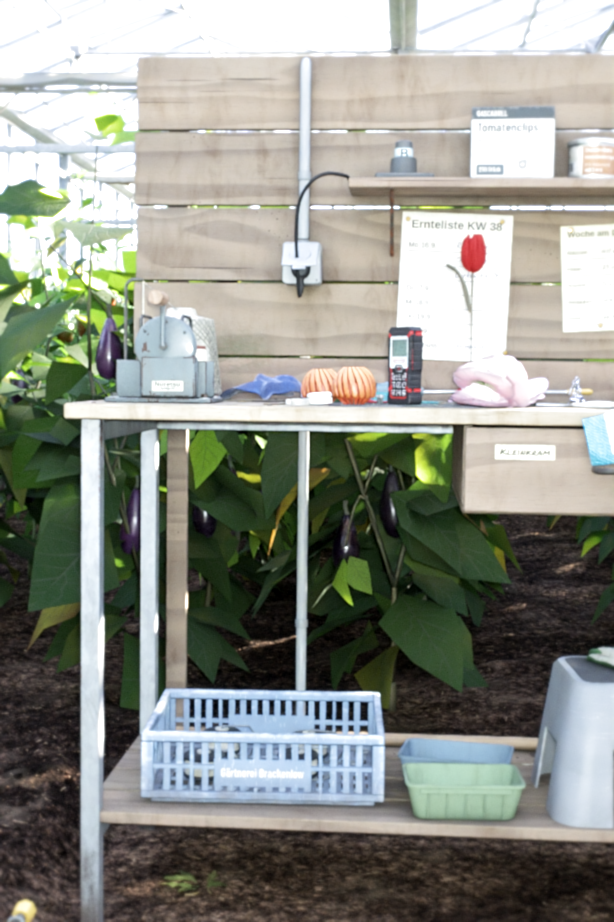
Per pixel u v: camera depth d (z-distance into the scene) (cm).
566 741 211.0
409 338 206.0
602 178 236.1
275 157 253.2
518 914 221.6
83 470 208.1
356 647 299.9
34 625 424.3
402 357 207.5
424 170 251.1
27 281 394.0
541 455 199.6
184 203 255.1
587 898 229.0
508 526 715.4
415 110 250.5
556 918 219.8
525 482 200.1
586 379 251.4
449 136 250.4
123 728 292.2
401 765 239.0
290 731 244.1
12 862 225.7
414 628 299.9
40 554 297.5
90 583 209.3
